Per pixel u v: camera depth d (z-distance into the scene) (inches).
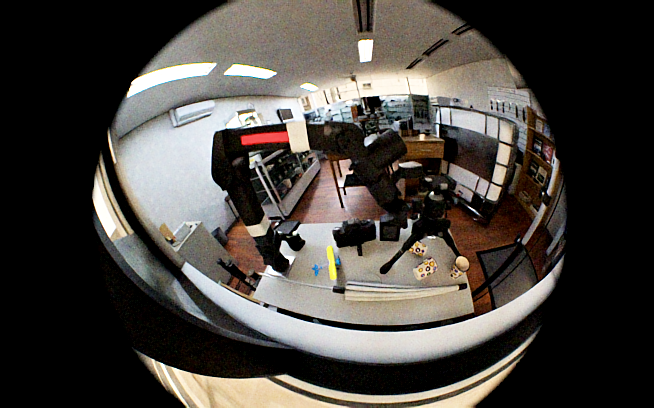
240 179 9.81
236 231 86.11
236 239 78.45
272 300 15.05
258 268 56.04
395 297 11.33
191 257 36.89
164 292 4.90
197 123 54.86
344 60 74.84
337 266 16.69
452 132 37.37
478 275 26.80
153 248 14.16
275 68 62.51
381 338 8.33
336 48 51.78
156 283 4.67
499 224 33.84
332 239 20.94
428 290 10.50
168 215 44.95
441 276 11.77
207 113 57.62
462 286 9.24
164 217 42.24
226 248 73.81
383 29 25.56
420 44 32.23
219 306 13.12
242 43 20.92
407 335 7.77
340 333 9.58
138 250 5.12
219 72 34.06
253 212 12.01
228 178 8.95
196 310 8.05
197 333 2.57
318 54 57.73
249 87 76.82
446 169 51.03
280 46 36.25
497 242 29.65
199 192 66.41
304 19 17.39
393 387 4.08
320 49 50.62
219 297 14.45
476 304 20.94
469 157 34.93
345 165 124.72
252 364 4.28
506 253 24.09
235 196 10.67
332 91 222.31
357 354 7.74
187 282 16.21
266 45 30.76
